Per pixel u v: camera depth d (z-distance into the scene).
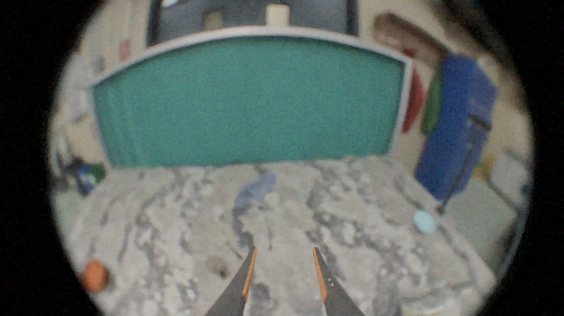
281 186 0.683
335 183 0.709
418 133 1.539
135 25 0.629
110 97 0.472
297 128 0.787
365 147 0.889
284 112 0.733
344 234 0.478
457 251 0.310
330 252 0.423
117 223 0.364
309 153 0.863
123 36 0.632
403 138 1.547
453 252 0.315
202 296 0.268
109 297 0.125
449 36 0.900
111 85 0.440
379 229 0.483
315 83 0.694
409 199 0.601
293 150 0.835
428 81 1.226
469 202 1.409
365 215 0.545
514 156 1.056
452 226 0.419
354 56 0.644
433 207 0.538
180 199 0.563
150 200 0.524
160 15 0.725
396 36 0.961
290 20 0.998
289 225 0.512
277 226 0.507
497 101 1.378
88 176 0.951
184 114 0.650
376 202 0.600
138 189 0.563
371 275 0.340
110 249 0.257
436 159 1.418
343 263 0.387
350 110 0.779
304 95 0.718
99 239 0.259
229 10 0.882
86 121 0.873
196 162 0.772
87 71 0.547
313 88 0.705
